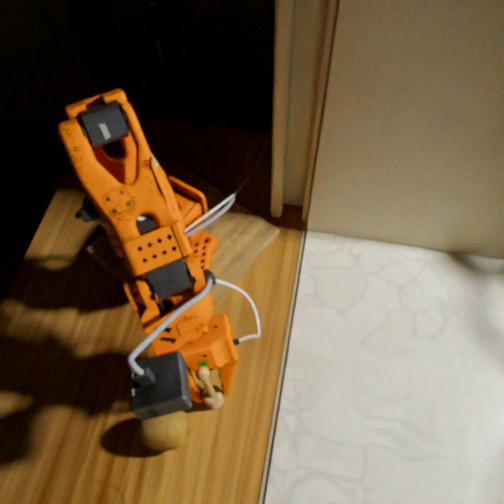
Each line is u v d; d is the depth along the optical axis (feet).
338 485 1.532
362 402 1.660
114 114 1.214
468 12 1.099
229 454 1.592
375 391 1.678
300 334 1.786
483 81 1.246
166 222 1.270
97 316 1.845
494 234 1.796
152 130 2.325
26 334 1.813
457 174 1.559
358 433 1.609
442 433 1.605
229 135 2.301
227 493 1.534
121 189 1.234
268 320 1.826
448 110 1.346
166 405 1.192
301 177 1.896
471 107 1.323
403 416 1.634
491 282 1.881
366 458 1.570
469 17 1.109
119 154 2.252
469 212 1.713
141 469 1.573
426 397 1.665
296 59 1.428
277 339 1.788
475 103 1.309
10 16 4.569
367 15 1.151
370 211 1.817
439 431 1.609
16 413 1.668
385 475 1.544
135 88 5.672
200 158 2.232
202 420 1.647
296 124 1.655
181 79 5.412
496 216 1.704
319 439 1.602
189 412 1.661
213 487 1.543
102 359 1.760
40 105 5.584
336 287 1.880
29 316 1.849
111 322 1.832
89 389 1.706
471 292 1.861
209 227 1.977
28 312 1.858
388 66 1.261
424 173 1.584
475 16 1.104
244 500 1.524
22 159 6.106
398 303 1.842
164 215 1.267
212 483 1.549
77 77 5.116
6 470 1.578
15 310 1.863
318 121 1.527
